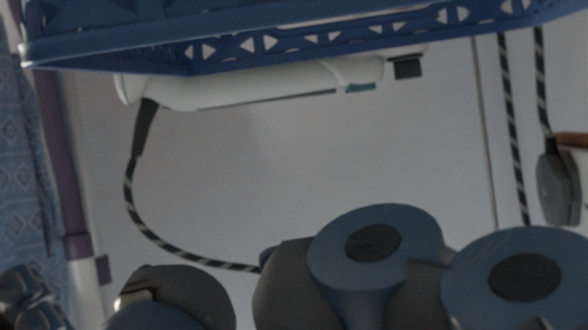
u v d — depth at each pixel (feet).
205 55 4.606
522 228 0.421
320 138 4.663
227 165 4.655
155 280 0.553
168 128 4.628
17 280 1.902
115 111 4.611
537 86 2.269
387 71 4.649
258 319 0.461
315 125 4.657
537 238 0.413
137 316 0.526
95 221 3.815
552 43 3.967
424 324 0.407
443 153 4.694
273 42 4.614
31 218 4.251
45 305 1.914
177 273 0.557
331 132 4.663
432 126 4.681
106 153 4.626
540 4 1.528
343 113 4.657
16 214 4.185
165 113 4.621
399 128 4.675
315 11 0.799
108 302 3.852
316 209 4.691
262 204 4.678
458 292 0.397
